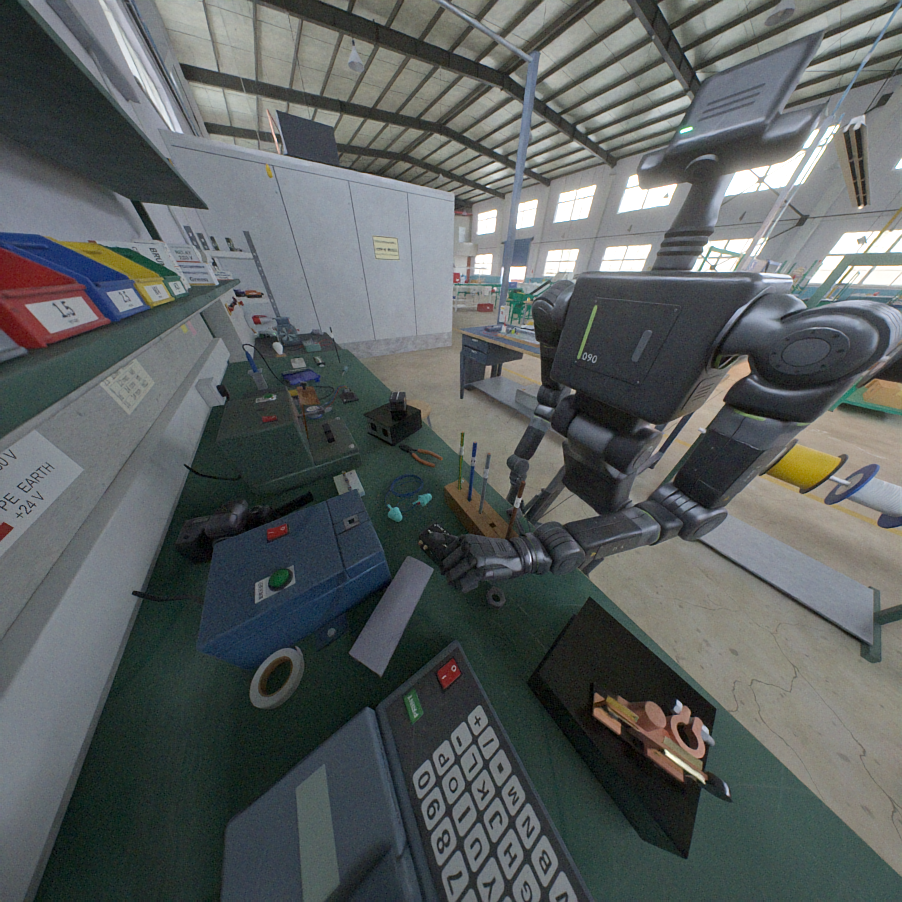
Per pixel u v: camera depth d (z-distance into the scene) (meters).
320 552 0.370
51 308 0.179
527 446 0.881
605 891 0.230
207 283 0.756
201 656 0.362
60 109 0.424
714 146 0.302
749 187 13.173
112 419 0.493
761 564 1.297
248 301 2.122
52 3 1.036
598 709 0.258
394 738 0.271
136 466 0.476
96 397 0.476
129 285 0.292
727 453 0.383
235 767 0.283
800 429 0.329
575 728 0.275
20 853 0.200
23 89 0.377
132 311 0.272
